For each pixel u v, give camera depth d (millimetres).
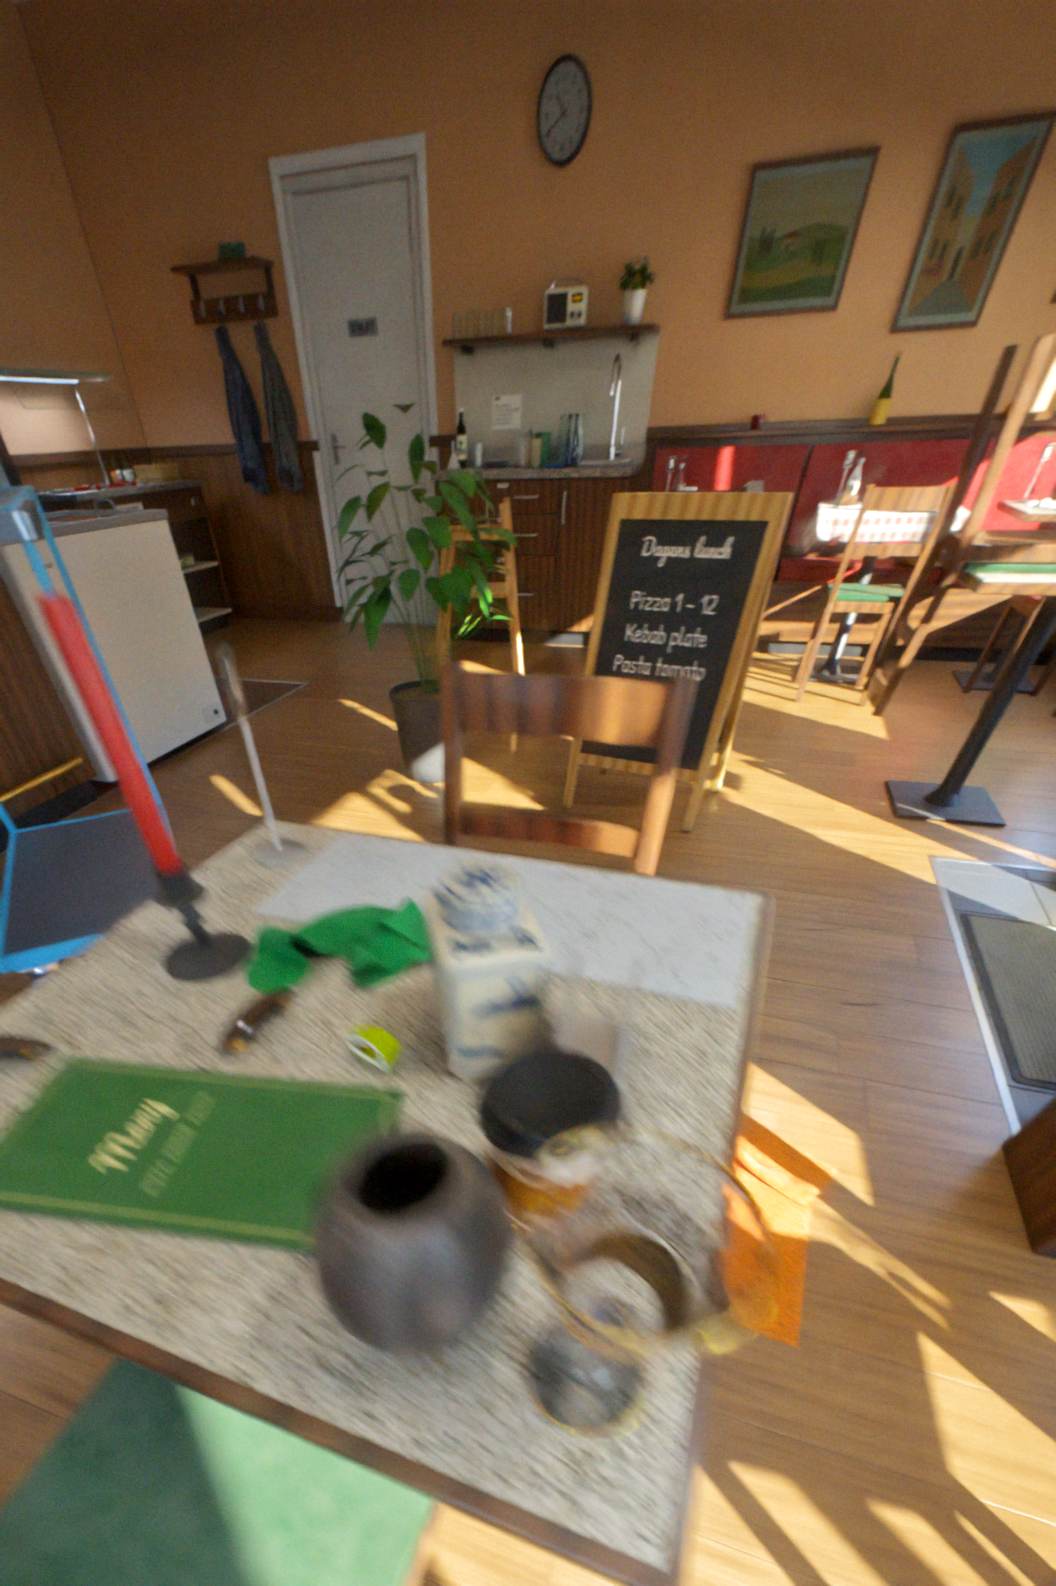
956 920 1945
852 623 3578
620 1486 299
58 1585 504
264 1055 514
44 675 2416
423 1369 339
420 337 3908
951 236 3067
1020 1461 945
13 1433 1013
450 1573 873
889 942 1874
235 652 4646
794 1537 889
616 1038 511
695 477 3878
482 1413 323
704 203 3232
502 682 881
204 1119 461
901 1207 1252
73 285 4068
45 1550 520
